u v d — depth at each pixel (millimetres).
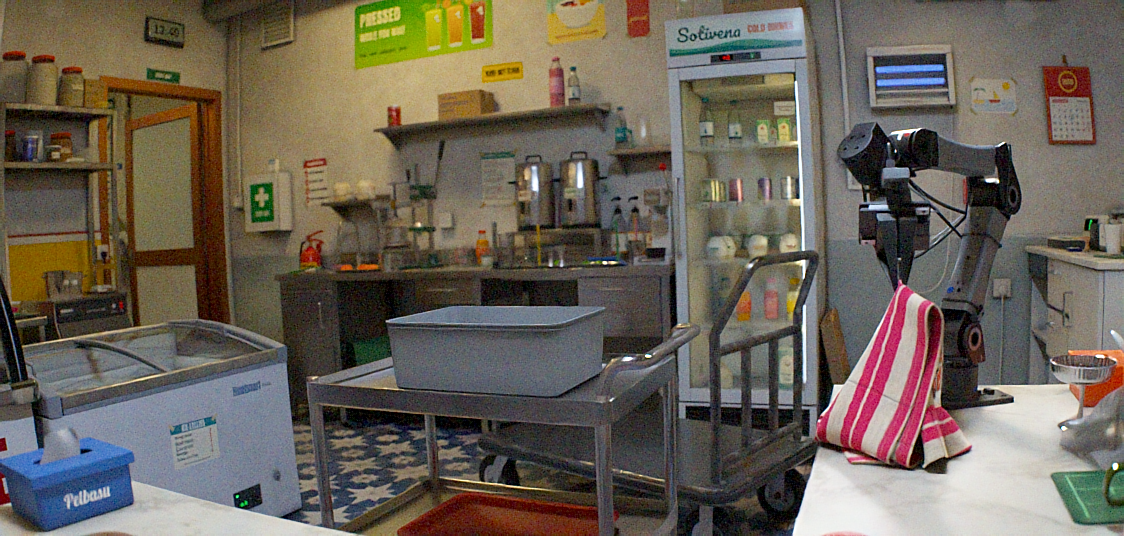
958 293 1170
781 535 2453
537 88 4212
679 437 2703
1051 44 3160
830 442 1010
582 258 4165
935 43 3394
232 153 5142
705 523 2220
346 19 4675
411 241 4370
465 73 4376
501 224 4364
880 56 3421
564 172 3911
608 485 1164
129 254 5447
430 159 4509
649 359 1154
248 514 831
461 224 4463
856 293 3653
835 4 3564
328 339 4127
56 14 3711
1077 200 3187
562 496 1647
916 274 3531
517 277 3639
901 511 762
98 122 4101
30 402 1823
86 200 4046
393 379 1496
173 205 5213
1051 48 3163
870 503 796
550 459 2555
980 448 940
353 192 4745
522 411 1203
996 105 3306
